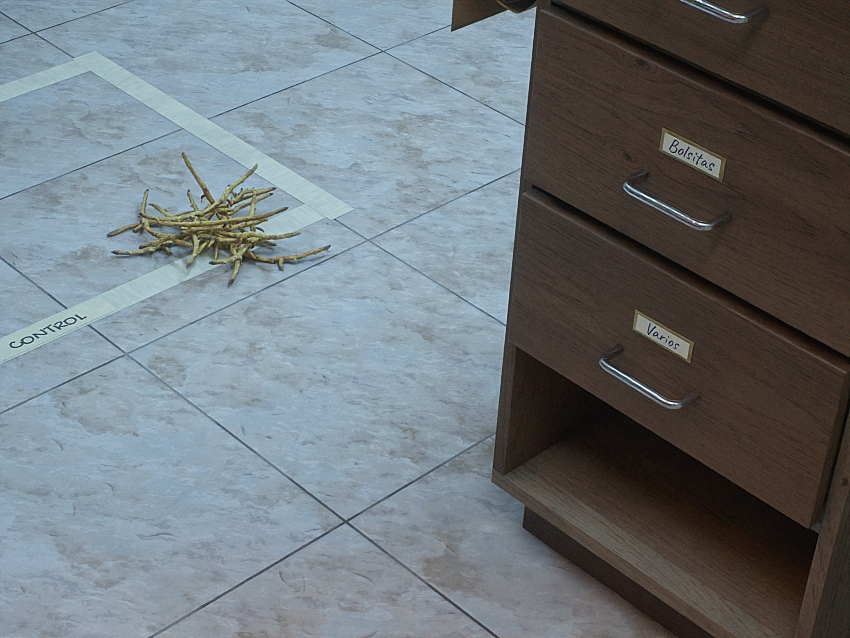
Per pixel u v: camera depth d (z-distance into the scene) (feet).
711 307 5.245
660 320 5.428
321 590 6.371
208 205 8.433
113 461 6.903
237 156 8.896
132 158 8.832
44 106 9.228
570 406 6.561
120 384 7.310
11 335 7.548
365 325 7.745
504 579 6.466
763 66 4.752
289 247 8.232
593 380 5.771
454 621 6.276
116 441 7.005
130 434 7.045
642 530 6.237
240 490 6.799
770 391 5.198
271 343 7.600
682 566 6.094
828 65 4.593
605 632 6.268
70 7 10.214
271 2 10.405
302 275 8.044
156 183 8.646
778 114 4.820
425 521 6.706
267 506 6.731
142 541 6.536
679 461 6.564
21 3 10.225
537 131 5.511
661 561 6.109
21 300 7.770
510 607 6.348
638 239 5.363
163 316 7.724
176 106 9.294
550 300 5.776
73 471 6.842
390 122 9.273
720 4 4.779
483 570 6.500
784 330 5.113
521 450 6.450
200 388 7.315
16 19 10.051
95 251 8.122
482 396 7.366
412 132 9.196
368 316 7.803
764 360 5.168
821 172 4.745
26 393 7.229
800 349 5.047
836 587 5.521
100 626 6.169
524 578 6.475
